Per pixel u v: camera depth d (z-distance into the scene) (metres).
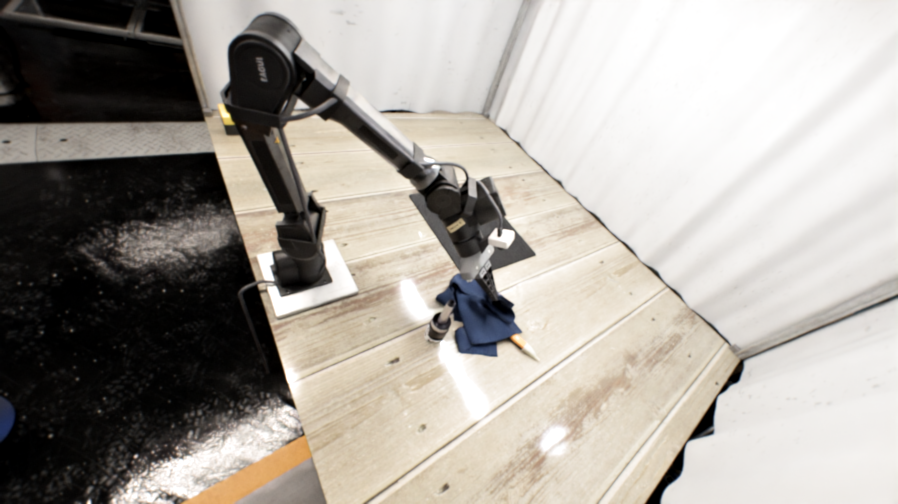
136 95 1.961
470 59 1.248
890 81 0.621
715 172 0.872
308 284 0.620
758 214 0.817
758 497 0.439
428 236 0.838
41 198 1.359
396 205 0.879
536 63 1.237
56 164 1.486
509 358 0.671
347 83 0.384
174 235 1.436
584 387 0.681
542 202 1.132
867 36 0.624
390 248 0.770
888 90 0.623
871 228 0.681
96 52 2.114
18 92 1.570
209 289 1.327
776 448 0.503
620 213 1.105
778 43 0.719
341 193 0.843
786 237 0.780
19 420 0.917
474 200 0.516
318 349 0.563
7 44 1.906
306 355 0.550
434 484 0.485
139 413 1.006
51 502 0.838
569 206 1.173
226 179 0.753
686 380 0.785
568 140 1.195
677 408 0.721
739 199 0.852
